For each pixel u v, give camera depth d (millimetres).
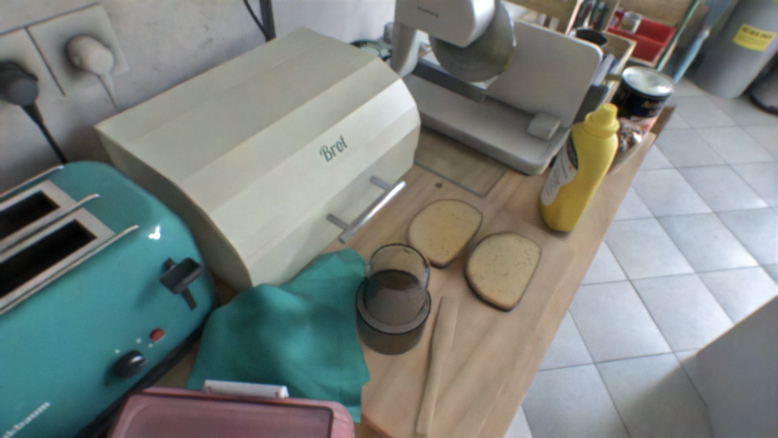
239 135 498
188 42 608
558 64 700
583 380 1446
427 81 851
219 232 461
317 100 556
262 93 555
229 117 518
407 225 613
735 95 2668
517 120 785
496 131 759
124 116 509
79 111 534
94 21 492
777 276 1788
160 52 582
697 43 2035
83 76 510
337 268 546
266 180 484
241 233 459
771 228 1967
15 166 506
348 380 469
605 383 1444
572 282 601
